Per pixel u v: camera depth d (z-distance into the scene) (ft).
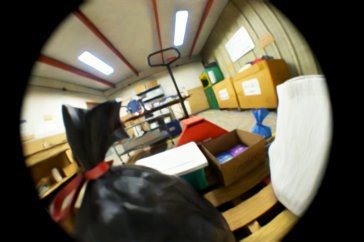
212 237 0.199
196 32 7.093
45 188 1.545
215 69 9.701
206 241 0.177
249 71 3.938
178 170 1.202
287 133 0.473
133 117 6.273
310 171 0.227
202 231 0.213
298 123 0.356
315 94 0.193
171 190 0.389
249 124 3.727
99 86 10.000
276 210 0.590
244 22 3.487
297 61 1.956
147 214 0.221
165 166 1.404
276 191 0.574
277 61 2.615
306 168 0.267
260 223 0.581
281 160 0.575
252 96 4.606
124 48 6.247
